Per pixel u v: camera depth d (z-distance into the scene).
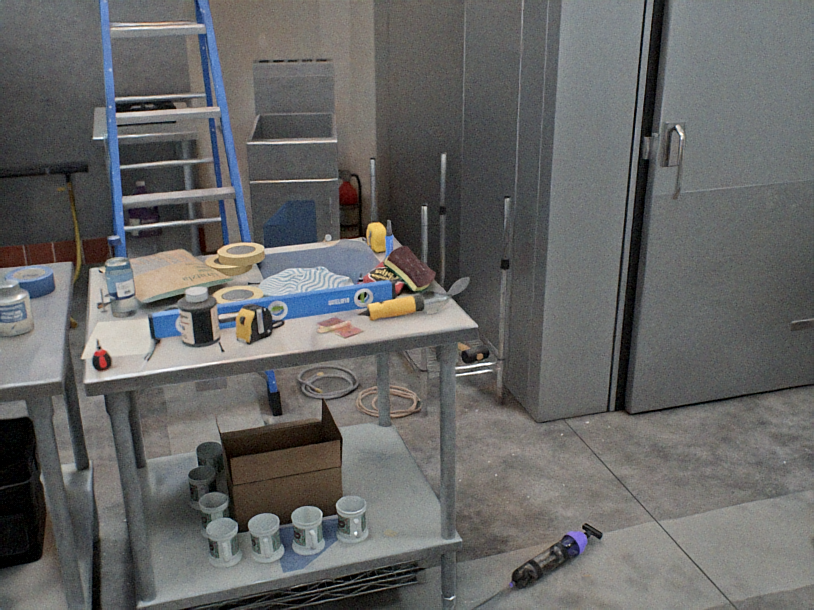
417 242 4.818
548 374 3.475
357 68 5.254
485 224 3.830
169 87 4.994
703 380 3.623
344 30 5.153
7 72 4.736
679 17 3.009
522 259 3.496
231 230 5.399
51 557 2.393
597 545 2.859
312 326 2.217
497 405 3.681
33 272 2.419
